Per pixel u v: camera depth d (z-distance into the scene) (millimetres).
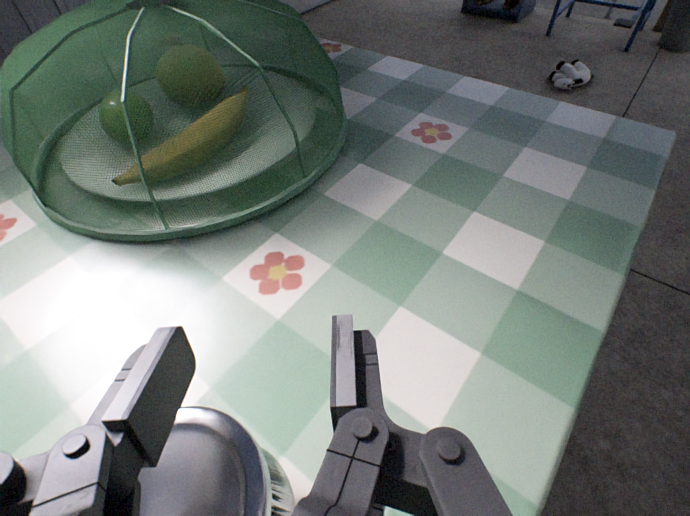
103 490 81
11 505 81
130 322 264
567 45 2364
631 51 2274
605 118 415
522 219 316
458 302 265
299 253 300
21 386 236
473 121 420
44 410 225
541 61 2224
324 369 236
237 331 256
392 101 456
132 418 95
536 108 434
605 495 807
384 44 2476
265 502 125
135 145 267
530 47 2362
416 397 222
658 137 387
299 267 291
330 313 263
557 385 224
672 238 1279
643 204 323
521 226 311
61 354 249
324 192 349
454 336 248
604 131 398
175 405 118
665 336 1044
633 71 2100
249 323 260
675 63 2149
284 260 296
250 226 323
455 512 70
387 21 2758
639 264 1212
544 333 247
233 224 318
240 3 331
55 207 317
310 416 218
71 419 221
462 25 2652
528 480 193
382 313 261
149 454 102
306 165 377
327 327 256
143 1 319
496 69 2174
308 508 68
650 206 323
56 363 245
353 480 76
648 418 905
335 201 340
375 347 114
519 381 226
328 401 223
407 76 499
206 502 125
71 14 323
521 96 453
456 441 80
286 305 268
